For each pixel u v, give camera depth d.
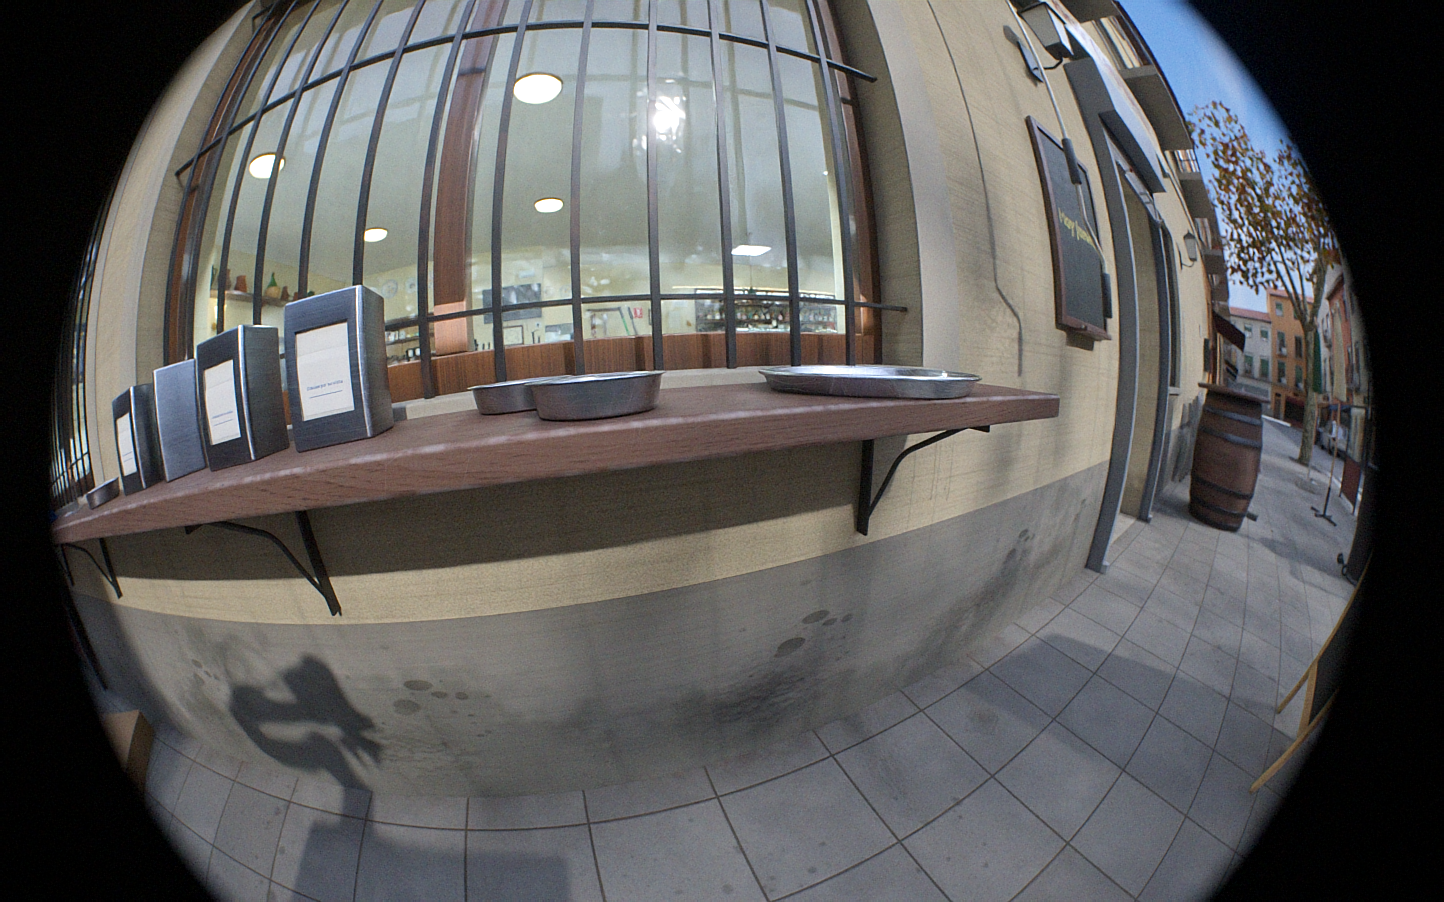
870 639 0.877
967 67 0.608
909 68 0.561
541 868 0.501
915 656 0.973
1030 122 0.696
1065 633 1.037
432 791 0.606
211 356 0.190
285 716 0.444
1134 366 1.074
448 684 0.575
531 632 0.607
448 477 0.242
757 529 0.698
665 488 0.628
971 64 0.609
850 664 0.878
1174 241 1.590
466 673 0.583
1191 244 1.480
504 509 0.554
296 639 0.449
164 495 0.128
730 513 0.674
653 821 0.659
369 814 0.479
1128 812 0.322
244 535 0.385
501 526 0.558
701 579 0.687
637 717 0.718
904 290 0.737
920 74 0.572
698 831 0.635
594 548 0.613
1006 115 0.683
